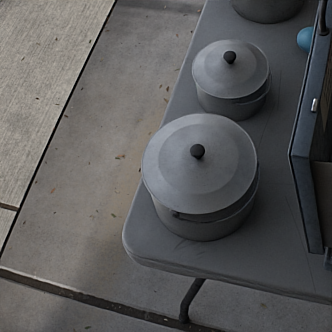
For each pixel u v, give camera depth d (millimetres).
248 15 1322
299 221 1079
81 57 2331
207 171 991
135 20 2395
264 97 1198
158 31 2348
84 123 2167
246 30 1323
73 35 2399
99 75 2272
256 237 1075
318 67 783
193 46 1318
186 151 1014
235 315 1747
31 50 2389
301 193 799
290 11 1304
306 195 799
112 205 1985
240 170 993
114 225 1948
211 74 1147
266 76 1142
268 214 1094
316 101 748
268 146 1166
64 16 2464
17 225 1992
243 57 1154
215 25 1342
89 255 1905
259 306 1751
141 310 1798
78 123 2171
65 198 2021
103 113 2178
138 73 2251
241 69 1140
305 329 1695
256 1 1270
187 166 1000
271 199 1109
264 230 1079
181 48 2287
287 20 1325
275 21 1317
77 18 2446
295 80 1238
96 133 2138
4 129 2203
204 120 1053
